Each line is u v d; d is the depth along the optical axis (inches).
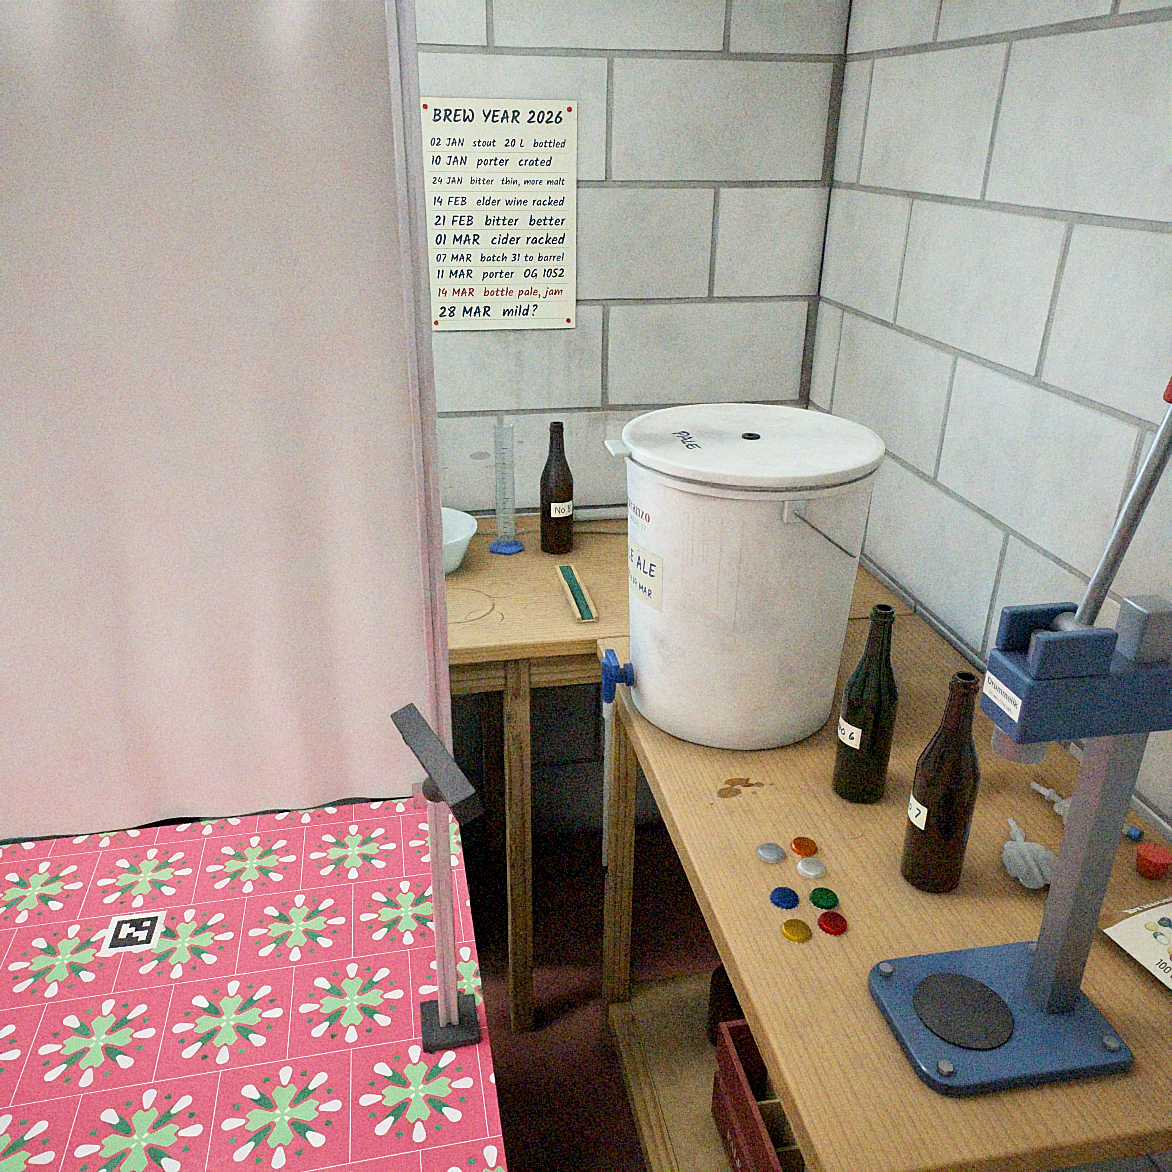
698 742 55.71
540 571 77.23
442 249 78.83
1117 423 51.91
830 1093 36.01
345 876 52.23
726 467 49.34
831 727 57.71
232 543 50.54
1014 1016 38.47
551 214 79.29
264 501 49.83
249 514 49.99
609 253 81.46
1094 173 52.50
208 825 55.88
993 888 45.77
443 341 81.82
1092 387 53.55
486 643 66.42
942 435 68.50
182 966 46.68
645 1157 67.46
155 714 53.72
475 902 87.63
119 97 42.08
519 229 79.30
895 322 73.85
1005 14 59.06
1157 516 49.62
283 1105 40.24
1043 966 38.41
